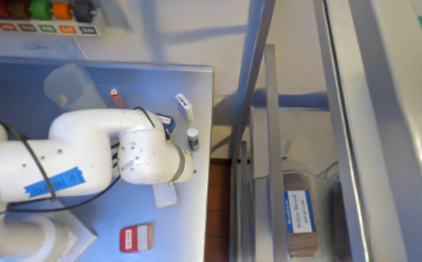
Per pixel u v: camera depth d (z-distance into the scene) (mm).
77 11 673
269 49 735
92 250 763
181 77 939
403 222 130
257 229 845
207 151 893
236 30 780
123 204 817
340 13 336
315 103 1108
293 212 757
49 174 355
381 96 152
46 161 355
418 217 120
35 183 348
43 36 833
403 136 132
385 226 231
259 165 933
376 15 161
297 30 770
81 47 870
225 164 1811
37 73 953
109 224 793
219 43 828
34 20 701
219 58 889
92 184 388
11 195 341
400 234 228
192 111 955
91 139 393
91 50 880
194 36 807
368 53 167
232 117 1243
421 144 125
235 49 849
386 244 225
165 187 817
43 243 678
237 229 1459
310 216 753
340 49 312
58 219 776
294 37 794
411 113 132
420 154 124
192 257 759
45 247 680
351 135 249
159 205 795
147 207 815
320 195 892
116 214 805
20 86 989
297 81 982
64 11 680
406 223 128
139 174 424
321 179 915
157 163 433
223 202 1712
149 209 812
